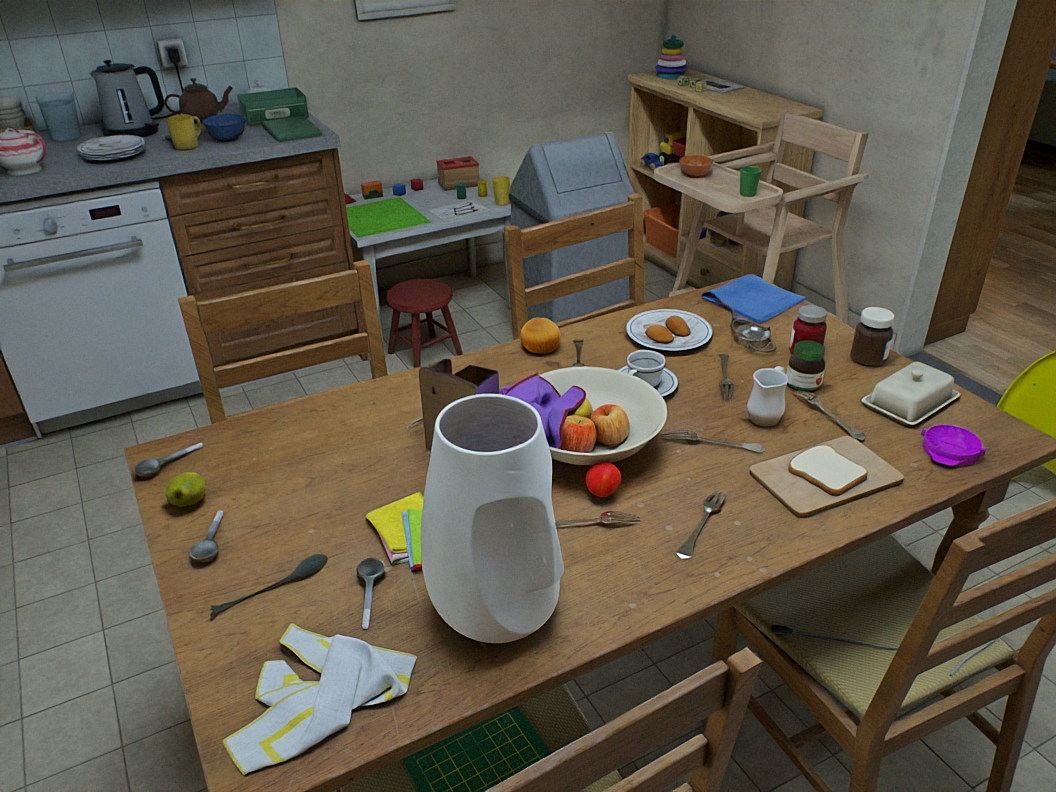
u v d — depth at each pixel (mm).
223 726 1181
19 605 2420
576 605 1350
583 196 3059
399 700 1209
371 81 3561
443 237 3519
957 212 3140
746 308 2157
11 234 2672
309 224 3119
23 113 2967
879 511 1520
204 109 3082
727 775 1939
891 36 3031
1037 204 4752
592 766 970
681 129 4153
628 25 3993
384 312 3854
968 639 1425
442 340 3630
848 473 1570
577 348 2008
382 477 1630
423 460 1671
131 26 3069
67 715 2112
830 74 3307
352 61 3488
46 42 2976
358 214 3526
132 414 3211
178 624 1336
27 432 3066
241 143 2921
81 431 3125
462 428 1236
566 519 1519
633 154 4103
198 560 1431
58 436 3102
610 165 3119
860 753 1510
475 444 1273
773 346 1979
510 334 3660
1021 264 4121
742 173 2754
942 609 1258
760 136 3299
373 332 2077
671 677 2164
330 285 1982
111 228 2804
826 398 1822
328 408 1831
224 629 1325
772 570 1405
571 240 2268
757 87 3664
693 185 2889
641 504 1548
